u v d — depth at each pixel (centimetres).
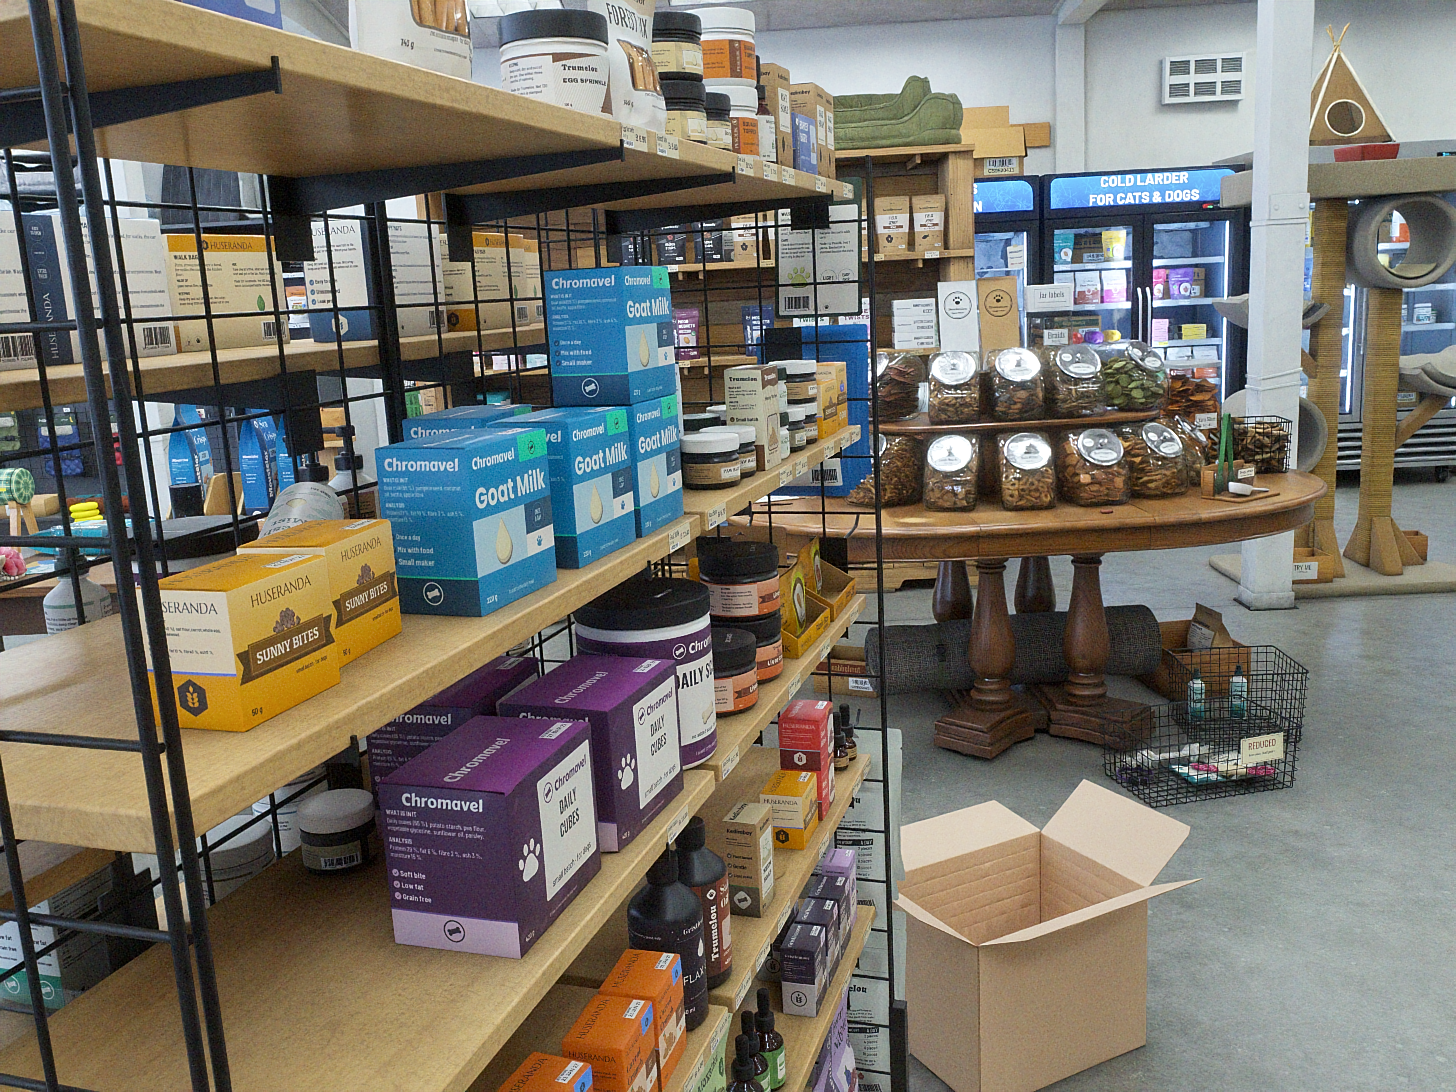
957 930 254.5
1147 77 834.5
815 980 159.3
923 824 263.4
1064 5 805.9
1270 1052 236.8
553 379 101.5
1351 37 826.4
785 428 143.0
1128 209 775.0
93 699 66.3
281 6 694.7
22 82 56.3
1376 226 533.5
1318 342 558.4
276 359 104.7
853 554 370.6
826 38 834.6
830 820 161.3
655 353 104.1
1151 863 238.3
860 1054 200.7
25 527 863.5
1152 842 241.7
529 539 84.3
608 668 108.2
